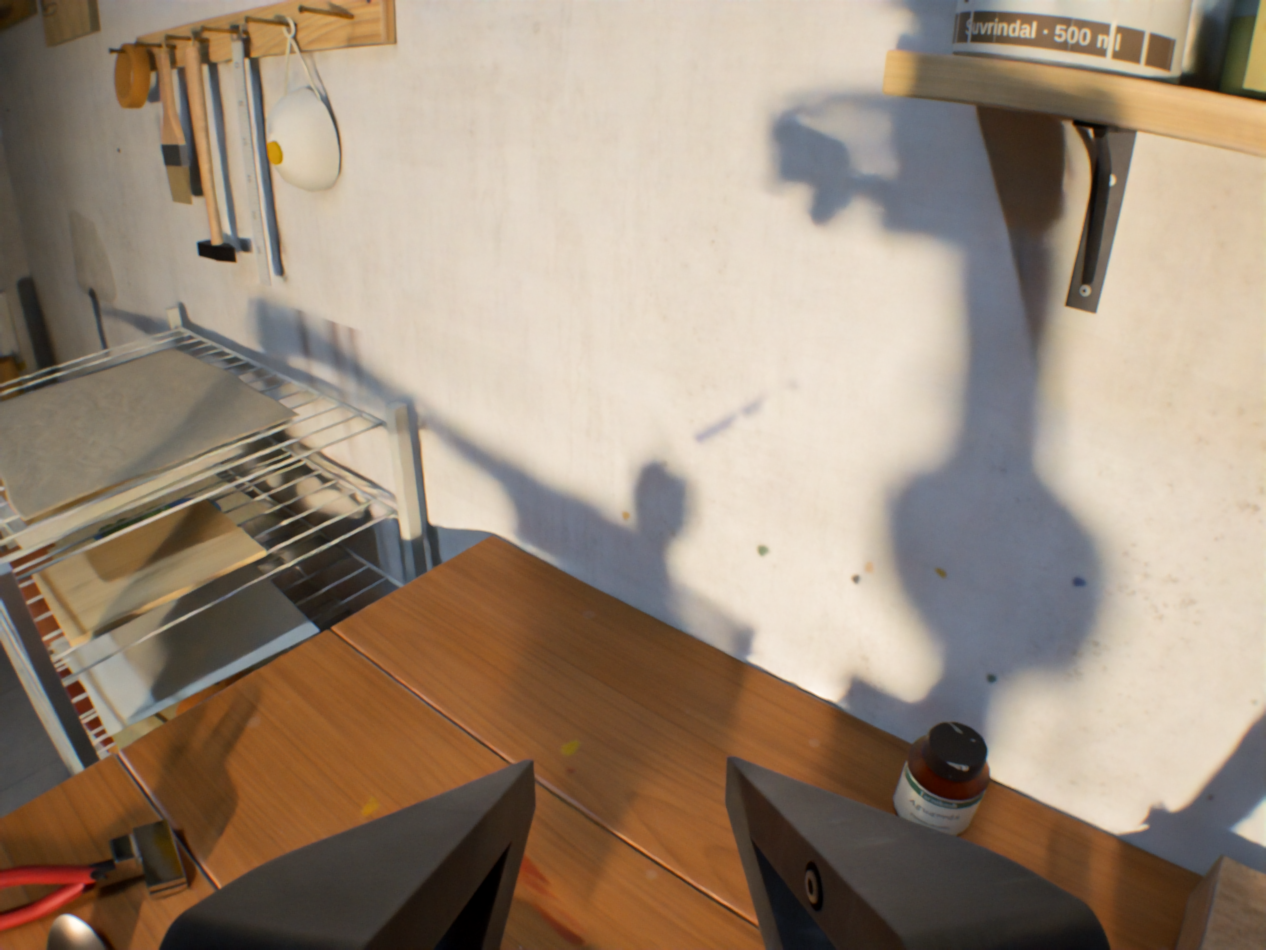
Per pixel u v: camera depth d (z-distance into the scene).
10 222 1.889
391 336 0.899
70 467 0.794
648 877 0.525
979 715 0.591
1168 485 0.442
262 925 0.064
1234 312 0.383
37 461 0.805
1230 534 0.425
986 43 0.312
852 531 0.606
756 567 0.682
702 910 0.503
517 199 0.695
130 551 0.859
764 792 0.111
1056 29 0.285
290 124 0.790
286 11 0.777
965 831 0.556
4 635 1.075
